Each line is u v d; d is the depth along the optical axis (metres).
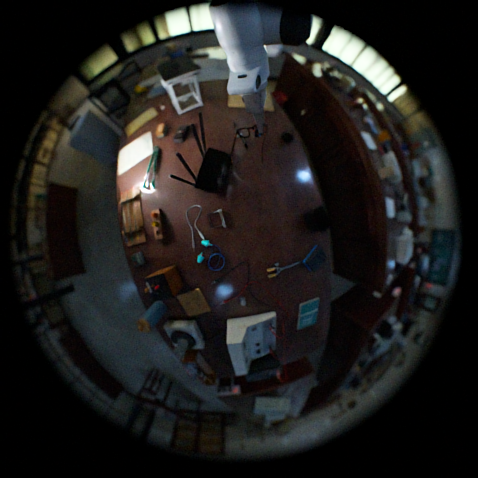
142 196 0.480
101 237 1.278
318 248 0.504
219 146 0.495
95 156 0.874
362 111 0.551
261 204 0.515
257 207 0.514
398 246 0.588
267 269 0.518
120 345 1.328
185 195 0.494
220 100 0.483
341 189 1.072
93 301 1.272
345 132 0.697
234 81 0.120
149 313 0.386
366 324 0.769
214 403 1.526
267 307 0.532
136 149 0.462
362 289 1.365
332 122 0.772
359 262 0.981
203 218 0.502
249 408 0.593
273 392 0.586
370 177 0.657
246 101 0.183
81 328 1.211
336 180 1.102
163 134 0.460
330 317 1.553
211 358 0.527
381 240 0.675
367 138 0.556
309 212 0.492
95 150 0.783
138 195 0.461
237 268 0.517
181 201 0.494
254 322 0.472
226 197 0.505
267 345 0.495
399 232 0.621
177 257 0.500
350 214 1.034
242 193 0.509
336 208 1.238
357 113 0.551
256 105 0.189
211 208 0.503
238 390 0.621
